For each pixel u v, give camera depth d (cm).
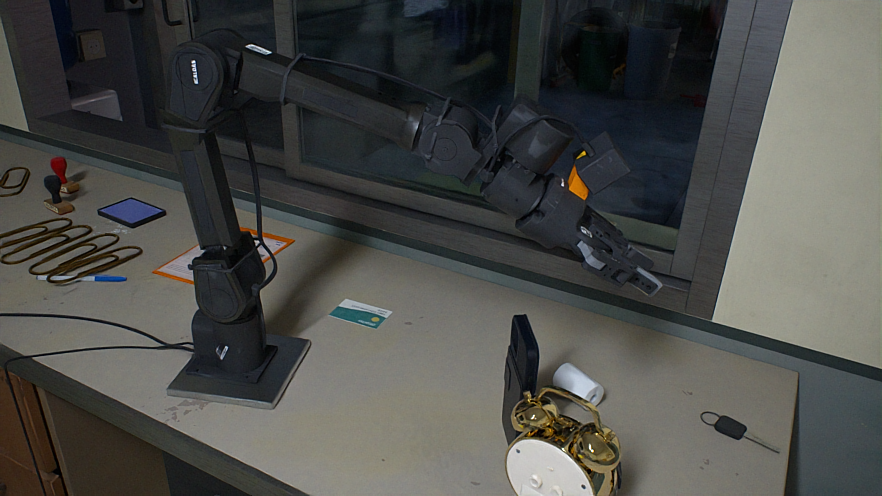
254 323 90.2
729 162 92.5
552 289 113.8
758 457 83.5
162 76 257.8
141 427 86.6
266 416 87.3
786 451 84.6
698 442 85.5
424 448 83.1
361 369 96.3
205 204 81.7
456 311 110.3
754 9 84.1
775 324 98.2
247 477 79.2
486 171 74.3
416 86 76.5
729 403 92.3
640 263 82.8
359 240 130.2
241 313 88.6
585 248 75.1
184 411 87.6
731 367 99.4
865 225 87.6
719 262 98.5
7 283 113.6
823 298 93.6
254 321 90.1
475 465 80.9
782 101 86.6
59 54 166.6
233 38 76.8
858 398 96.6
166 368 95.2
